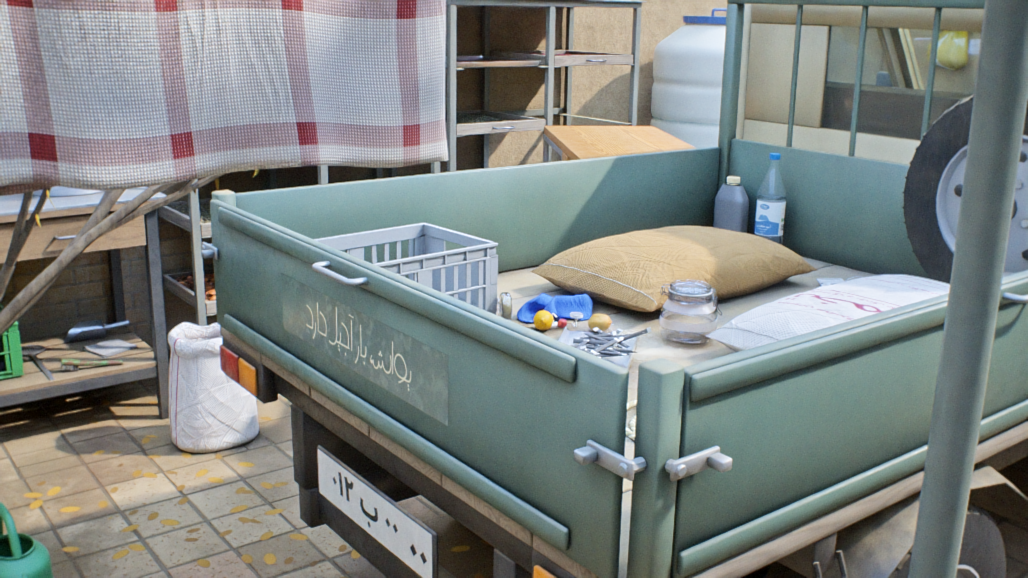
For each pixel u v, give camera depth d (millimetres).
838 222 3111
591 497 1366
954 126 2571
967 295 863
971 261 855
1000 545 2033
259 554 2844
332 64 456
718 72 5080
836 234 3123
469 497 1665
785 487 1479
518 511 1491
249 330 2247
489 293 2481
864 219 3034
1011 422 1868
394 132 480
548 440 1426
